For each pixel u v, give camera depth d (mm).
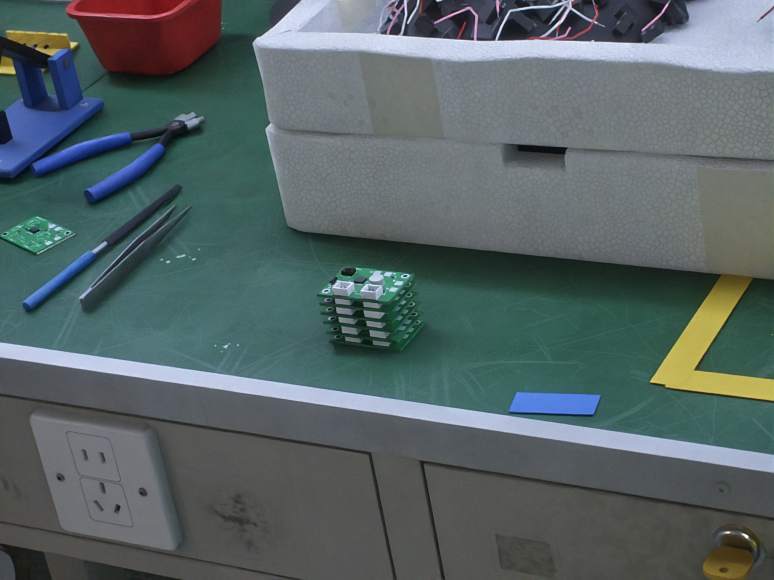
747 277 1133
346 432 1095
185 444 1167
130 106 1490
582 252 1176
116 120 1472
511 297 1159
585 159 1142
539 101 1139
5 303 1255
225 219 1306
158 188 1362
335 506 1135
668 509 1022
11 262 1303
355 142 1212
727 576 993
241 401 1121
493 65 1140
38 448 1216
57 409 1203
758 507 989
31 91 1488
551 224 1176
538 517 1067
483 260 1202
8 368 1199
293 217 1266
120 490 1200
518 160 1174
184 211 1311
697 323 1100
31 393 1201
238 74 1509
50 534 1268
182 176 1372
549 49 1128
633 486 1020
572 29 1199
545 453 1036
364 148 1211
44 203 1371
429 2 1239
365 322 1135
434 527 1111
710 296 1122
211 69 1526
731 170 1102
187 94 1492
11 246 1323
